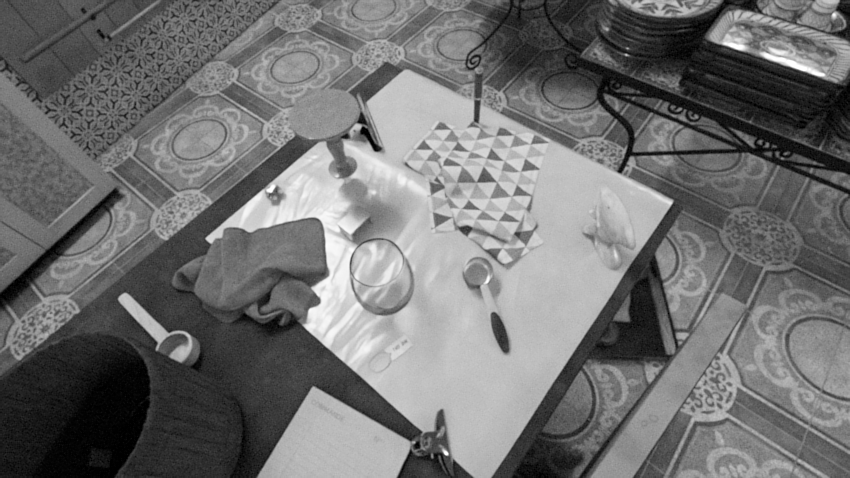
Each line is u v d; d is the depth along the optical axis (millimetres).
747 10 1074
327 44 2533
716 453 1334
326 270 669
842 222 1701
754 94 1069
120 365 516
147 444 386
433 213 717
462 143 781
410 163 764
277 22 2685
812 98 995
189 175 2087
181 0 2260
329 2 2755
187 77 2461
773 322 1524
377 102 866
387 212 727
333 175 726
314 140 613
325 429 555
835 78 951
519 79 2259
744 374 1444
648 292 1600
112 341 459
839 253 1637
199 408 472
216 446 496
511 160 760
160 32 2230
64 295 1797
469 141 785
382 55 2443
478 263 656
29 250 1773
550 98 2170
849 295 1553
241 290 625
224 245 683
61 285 1823
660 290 1568
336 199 749
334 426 556
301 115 637
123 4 2014
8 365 1657
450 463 522
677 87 1173
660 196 703
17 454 438
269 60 2497
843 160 1013
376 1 2721
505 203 711
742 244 1686
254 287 631
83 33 1922
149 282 694
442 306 634
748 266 1638
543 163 754
